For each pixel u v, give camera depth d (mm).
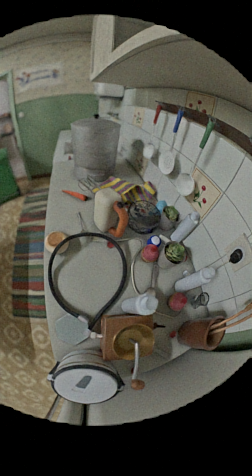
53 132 1602
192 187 356
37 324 836
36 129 1489
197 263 378
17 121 1284
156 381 118
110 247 445
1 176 1420
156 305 193
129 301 269
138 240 479
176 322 274
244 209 179
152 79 239
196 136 289
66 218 535
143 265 415
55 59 613
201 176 327
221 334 120
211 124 174
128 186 594
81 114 1453
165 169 461
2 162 1297
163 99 349
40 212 1675
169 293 345
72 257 429
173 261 359
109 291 360
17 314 860
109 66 189
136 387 65
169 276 385
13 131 2437
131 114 669
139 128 640
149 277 387
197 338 155
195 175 354
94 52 230
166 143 465
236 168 180
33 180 2173
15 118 1223
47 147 1781
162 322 283
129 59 119
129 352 166
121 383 100
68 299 338
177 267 405
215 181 272
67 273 392
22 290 1027
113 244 433
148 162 649
